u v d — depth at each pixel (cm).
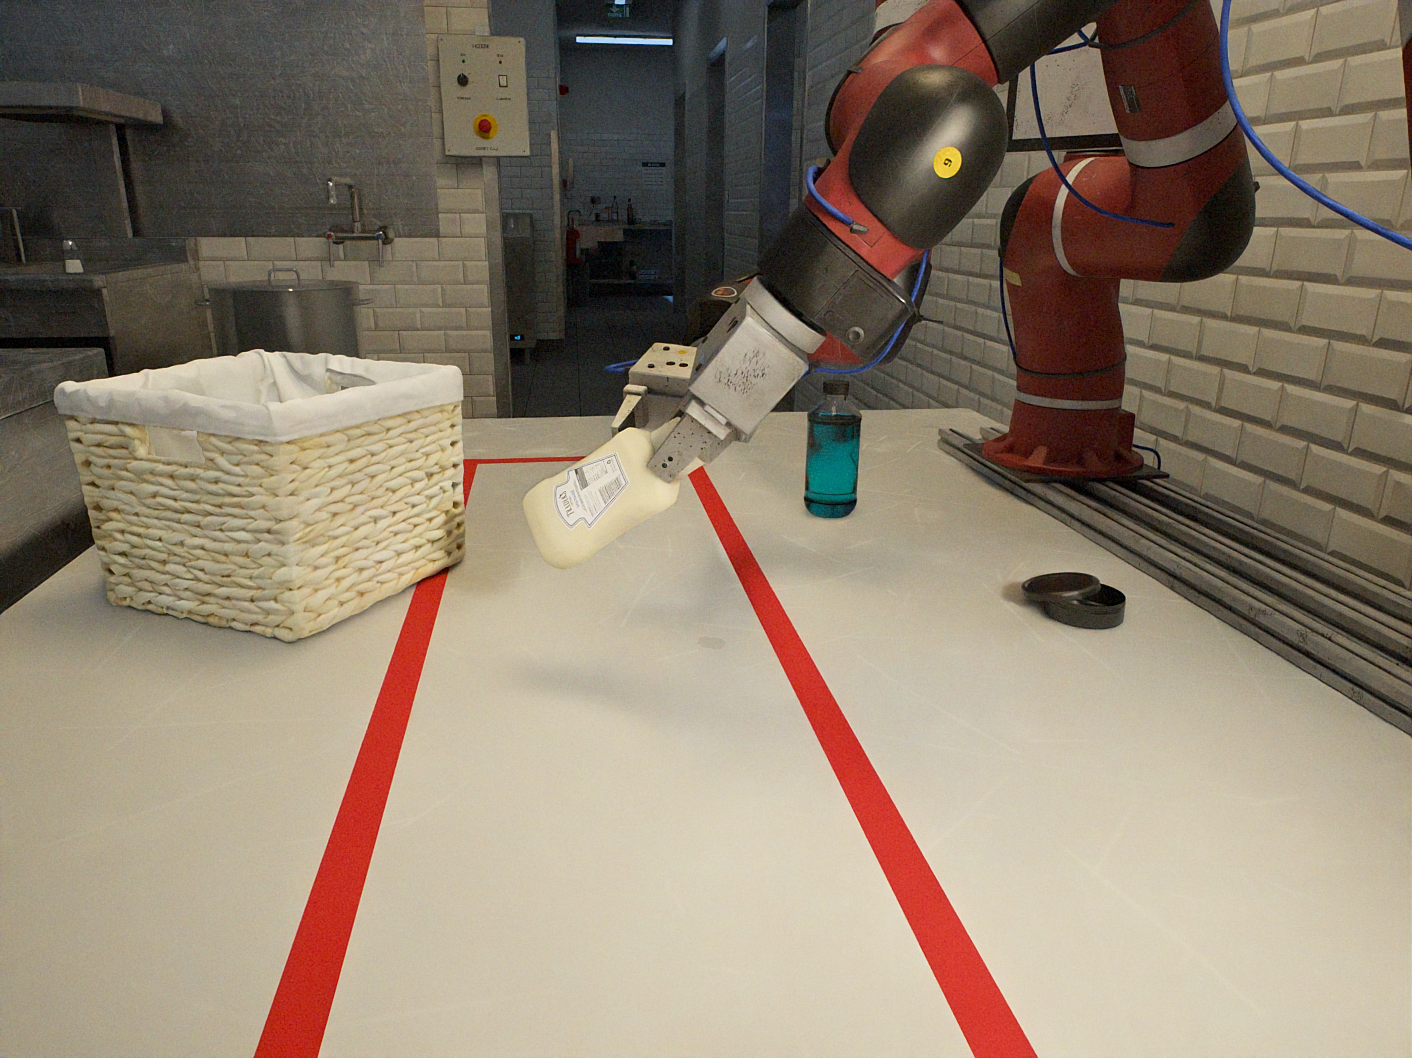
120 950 50.1
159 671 80.0
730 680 79.1
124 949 50.1
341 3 296.4
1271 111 150.0
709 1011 46.5
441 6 300.1
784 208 552.0
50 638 85.9
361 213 315.1
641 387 84.7
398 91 305.6
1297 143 144.9
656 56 1214.4
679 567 103.9
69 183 302.4
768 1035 45.2
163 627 88.3
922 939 51.2
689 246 899.3
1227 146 96.6
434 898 54.0
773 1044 44.7
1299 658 81.8
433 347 331.0
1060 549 110.3
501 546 110.0
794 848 58.4
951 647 85.4
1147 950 50.6
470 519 119.4
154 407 81.4
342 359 104.6
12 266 278.1
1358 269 134.4
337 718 72.8
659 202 1267.8
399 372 101.8
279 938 51.0
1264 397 153.5
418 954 49.9
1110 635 88.0
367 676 79.4
